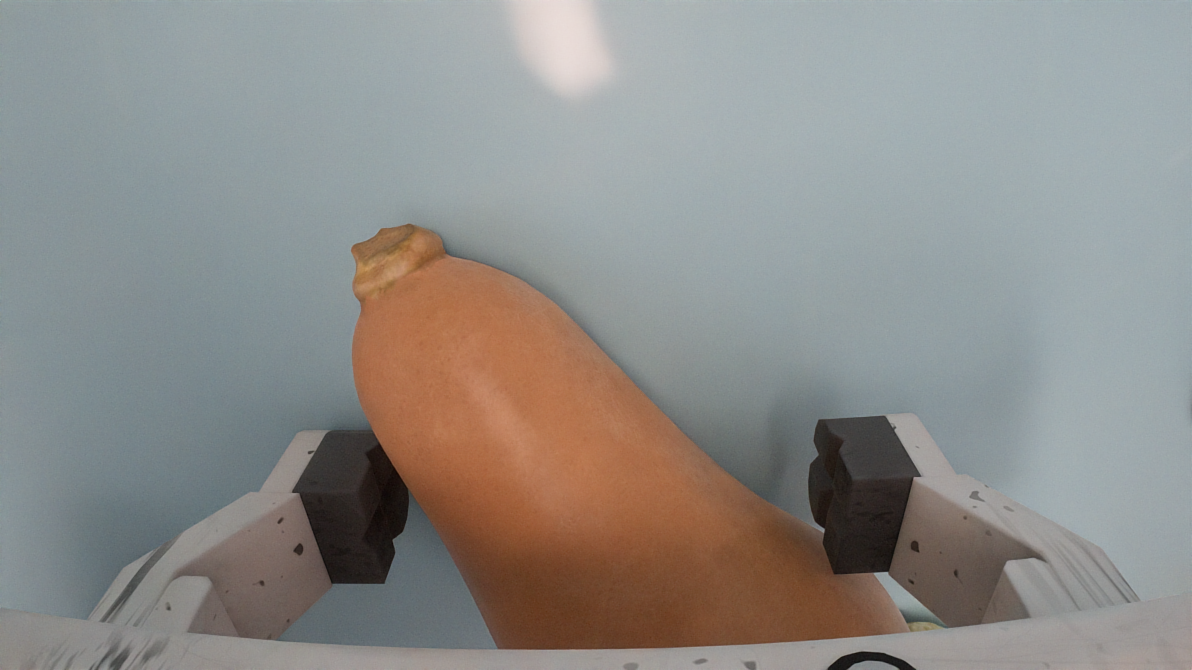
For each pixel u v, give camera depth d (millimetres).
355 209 99
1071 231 117
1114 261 122
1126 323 130
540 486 82
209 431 114
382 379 84
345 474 91
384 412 85
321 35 87
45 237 93
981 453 141
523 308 87
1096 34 99
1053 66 101
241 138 92
